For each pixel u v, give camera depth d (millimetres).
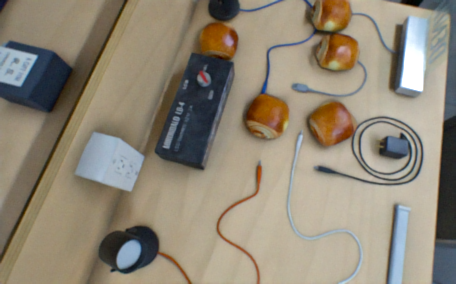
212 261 555
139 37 503
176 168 611
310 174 604
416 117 640
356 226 572
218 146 624
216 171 608
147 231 560
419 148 619
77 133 405
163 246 564
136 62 515
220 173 606
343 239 565
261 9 733
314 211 581
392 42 699
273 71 679
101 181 415
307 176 603
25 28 722
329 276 545
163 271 550
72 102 659
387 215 577
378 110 646
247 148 622
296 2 738
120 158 451
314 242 563
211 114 586
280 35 709
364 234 567
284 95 660
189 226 575
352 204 585
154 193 595
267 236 568
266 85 659
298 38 706
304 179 601
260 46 700
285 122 601
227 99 658
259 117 593
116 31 454
